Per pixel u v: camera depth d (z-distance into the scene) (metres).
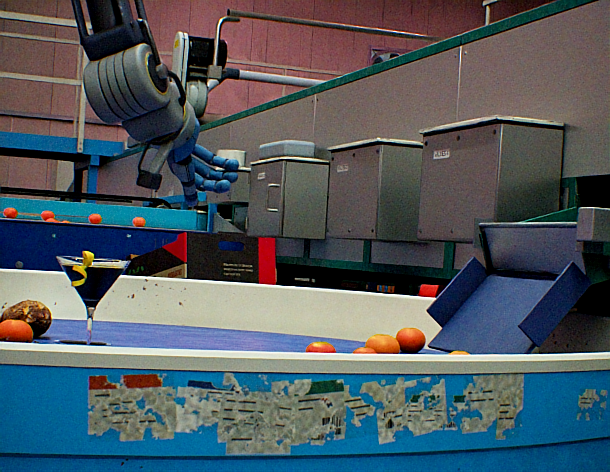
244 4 20.462
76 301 2.965
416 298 2.756
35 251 4.553
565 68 2.668
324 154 4.209
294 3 20.775
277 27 20.677
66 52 19.433
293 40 20.784
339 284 8.947
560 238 2.170
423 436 1.075
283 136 4.693
